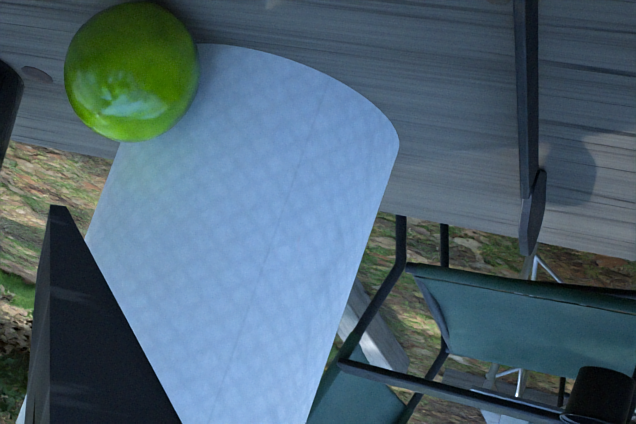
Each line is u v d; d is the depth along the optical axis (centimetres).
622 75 38.9
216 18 45.4
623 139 43.3
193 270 45.5
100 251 48.0
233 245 45.7
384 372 182.6
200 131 46.8
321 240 47.1
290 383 47.0
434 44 41.3
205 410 45.0
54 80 58.6
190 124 47.1
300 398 47.9
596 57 38.4
